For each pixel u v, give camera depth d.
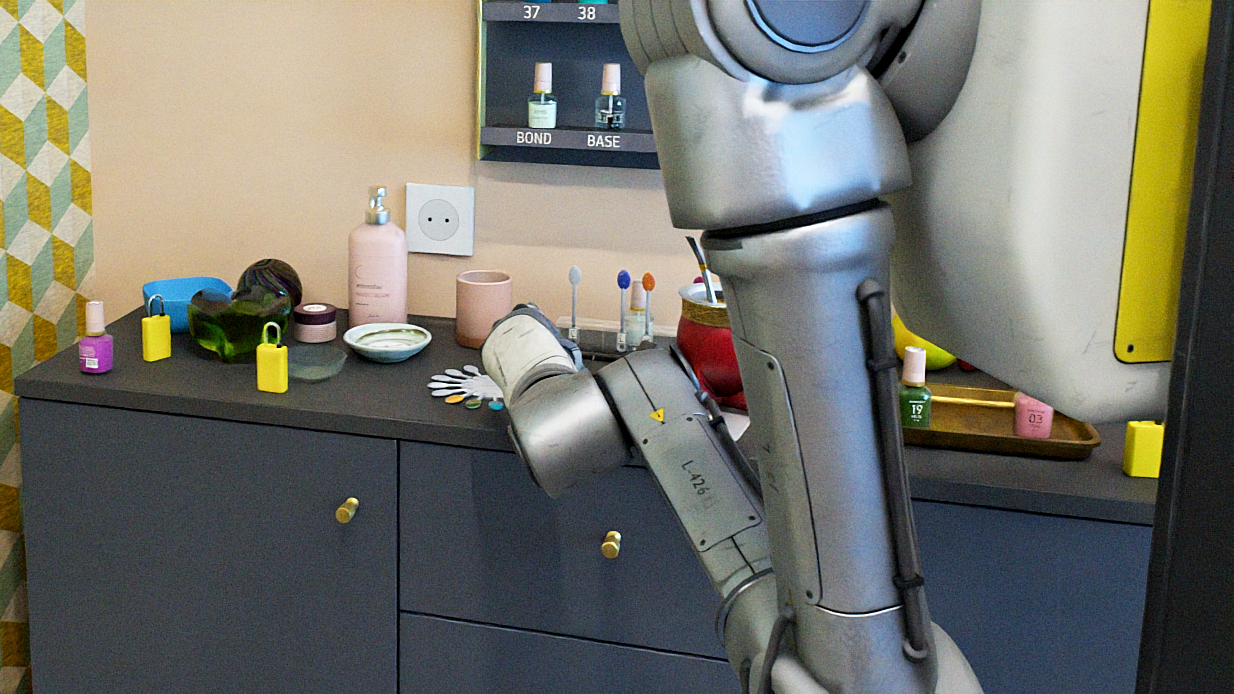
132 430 1.361
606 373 0.988
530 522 1.256
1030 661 1.149
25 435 1.399
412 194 1.589
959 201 0.631
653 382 0.964
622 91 1.491
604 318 1.559
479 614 1.288
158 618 1.392
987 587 1.148
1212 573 0.555
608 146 1.424
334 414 1.290
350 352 1.473
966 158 0.624
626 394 0.966
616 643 1.258
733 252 0.633
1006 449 1.189
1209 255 0.552
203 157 1.668
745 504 0.852
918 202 0.666
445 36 1.554
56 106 1.628
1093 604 1.126
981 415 1.280
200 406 1.330
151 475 1.364
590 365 1.432
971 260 0.629
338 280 1.646
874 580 0.646
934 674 0.660
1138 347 0.600
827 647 0.658
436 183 1.588
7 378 1.556
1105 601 1.123
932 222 0.656
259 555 1.345
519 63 1.518
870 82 0.621
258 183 1.653
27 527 1.419
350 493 1.304
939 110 0.636
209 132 1.660
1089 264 0.589
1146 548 1.107
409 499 1.287
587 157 1.515
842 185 0.612
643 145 1.413
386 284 1.508
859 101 0.616
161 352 1.445
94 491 1.387
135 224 1.712
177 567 1.375
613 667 1.258
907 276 0.701
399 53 1.573
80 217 1.697
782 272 0.618
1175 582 0.576
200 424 1.338
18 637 1.611
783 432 0.647
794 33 0.597
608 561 1.241
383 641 1.322
